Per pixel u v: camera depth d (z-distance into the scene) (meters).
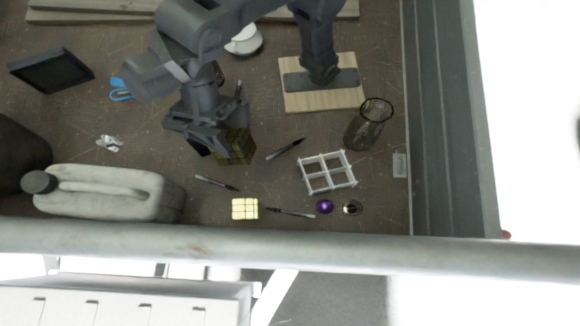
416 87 0.845
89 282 0.724
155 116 0.943
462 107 0.596
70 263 1.368
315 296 1.285
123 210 0.670
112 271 1.350
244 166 0.885
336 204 0.842
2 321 0.610
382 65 0.958
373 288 1.284
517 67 1.544
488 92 1.513
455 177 0.607
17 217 0.228
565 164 1.395
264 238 0.208
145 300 0.609
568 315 1.225
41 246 0.213
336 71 0.823
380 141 0.888
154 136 0.924
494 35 1.602
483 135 0.546
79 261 1.369
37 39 1.046
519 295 1.252
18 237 0.214
